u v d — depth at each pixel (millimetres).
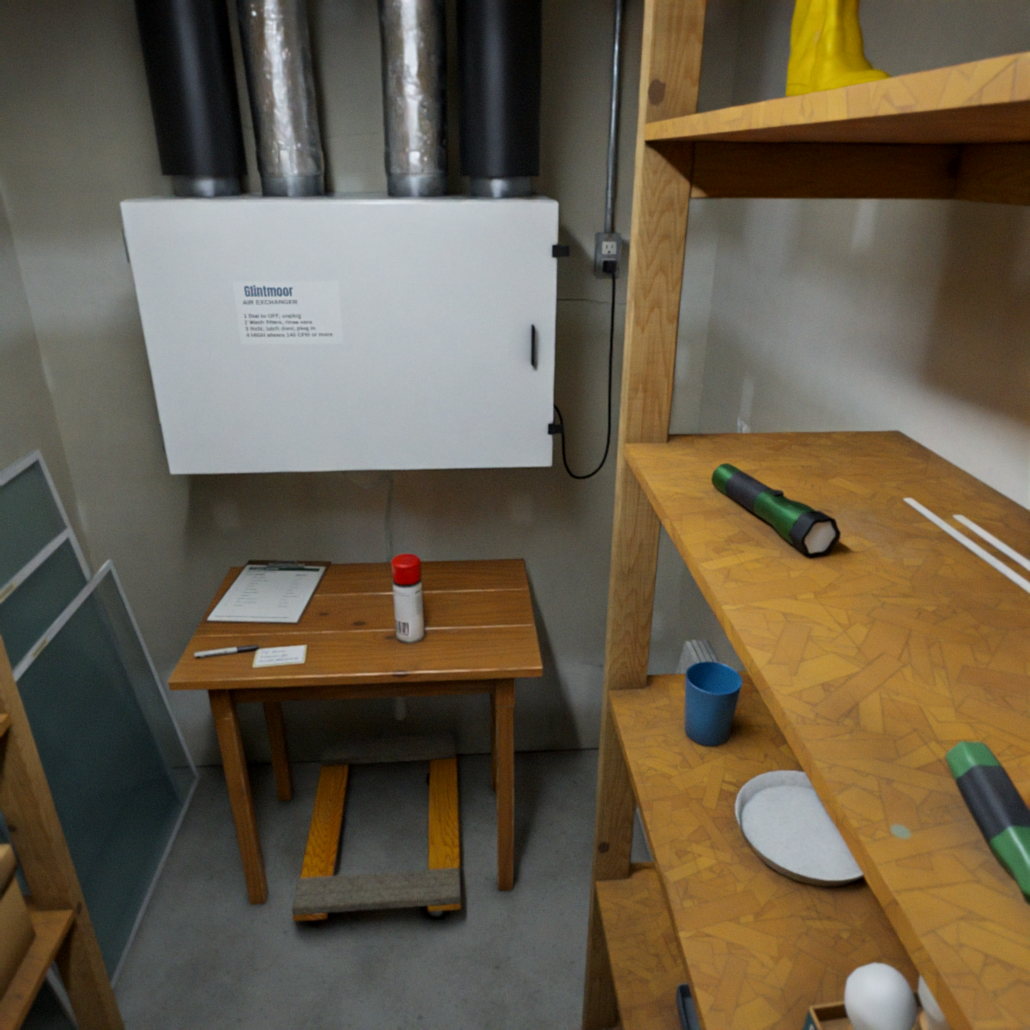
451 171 1839
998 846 431
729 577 745
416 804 2353
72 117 1738
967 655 629
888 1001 665
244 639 1810
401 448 1666
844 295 1313
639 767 1108
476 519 2213
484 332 1578
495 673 1715
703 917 888
